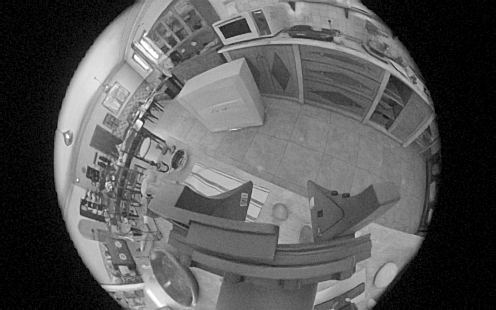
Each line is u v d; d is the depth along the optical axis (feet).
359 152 3.103
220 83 3.006
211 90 3.266
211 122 4.984
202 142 5.751
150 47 5.021
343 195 0.197
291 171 3.864
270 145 4.444
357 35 1.193
